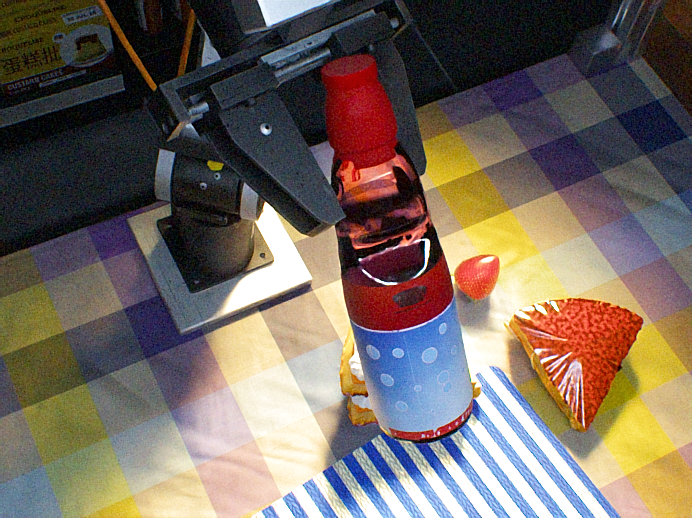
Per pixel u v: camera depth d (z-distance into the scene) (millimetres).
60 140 2028
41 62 1846
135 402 930
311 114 2113
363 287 512
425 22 2270
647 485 929
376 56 531
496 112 1139
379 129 479
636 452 945
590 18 2315
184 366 952
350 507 892
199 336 969
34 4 1825
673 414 967
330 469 908
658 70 1180
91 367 944
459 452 926
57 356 947
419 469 915
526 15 2305
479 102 1144
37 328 960
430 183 1082
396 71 534
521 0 2327
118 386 937
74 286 986
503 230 1059
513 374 975
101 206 1958
